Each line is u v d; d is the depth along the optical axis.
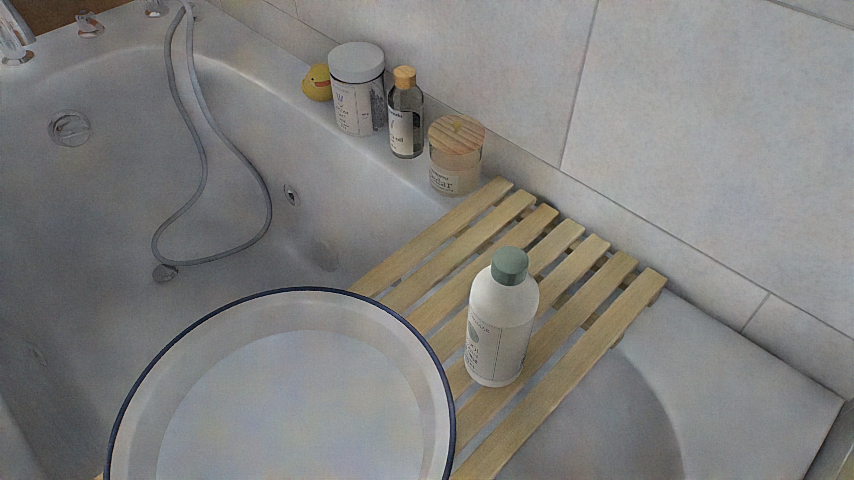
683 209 0.696
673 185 0.687
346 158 1.015
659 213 0.725
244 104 1.182
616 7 0.615
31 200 1.187
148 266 1.356
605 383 0.768
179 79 1.231
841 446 0.582
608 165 0.742
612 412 0.775
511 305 0.542
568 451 0.923
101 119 1.217
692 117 0.621
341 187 1.087
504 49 0.760
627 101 0.669
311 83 1.014
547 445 0.977
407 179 0.923
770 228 0.627
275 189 1.310
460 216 0.828
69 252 1.285
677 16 0.573
